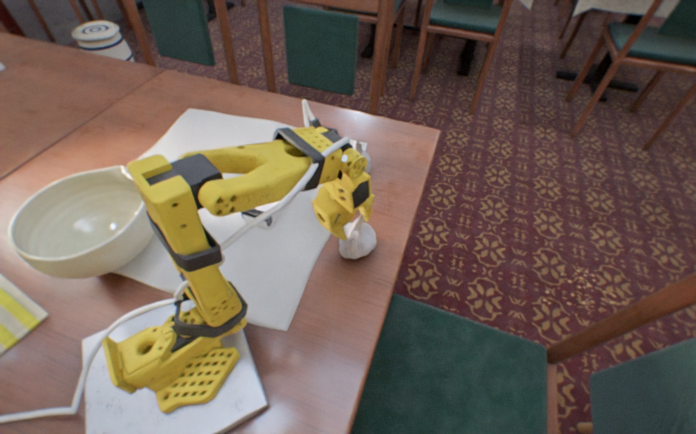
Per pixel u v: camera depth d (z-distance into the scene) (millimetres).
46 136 664
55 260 386
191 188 229
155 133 679
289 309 444
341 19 969
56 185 467
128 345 324
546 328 1209
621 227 1521
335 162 307
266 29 1062
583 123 2040
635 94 2274
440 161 1784
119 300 448
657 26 3053
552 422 638
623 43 1666
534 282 1329
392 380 646
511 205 1592
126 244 424
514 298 1282
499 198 1619
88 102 744
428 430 595
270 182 253
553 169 1764
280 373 394
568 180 1712
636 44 1662
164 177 230
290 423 362
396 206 567
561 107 2149
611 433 480
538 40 2798
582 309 1260
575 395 1070
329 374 395
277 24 2884
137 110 729
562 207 1591
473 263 1379
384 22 940
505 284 1320
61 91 770
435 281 1321
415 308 742
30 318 426
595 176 1736
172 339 330
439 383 645
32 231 449
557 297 1289
